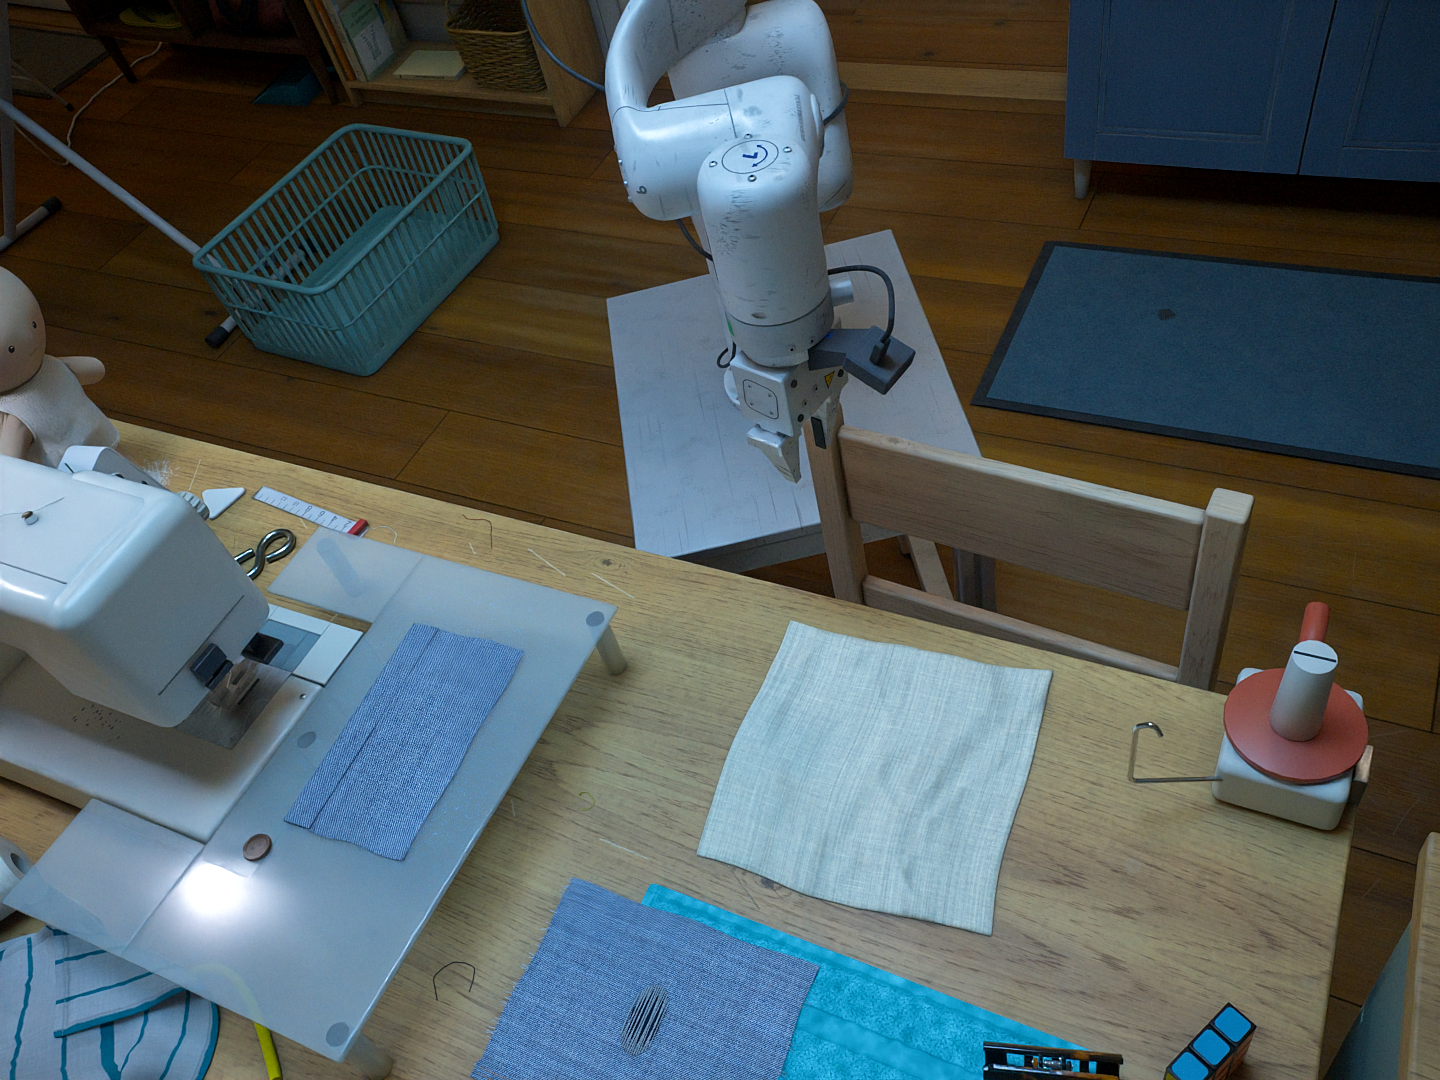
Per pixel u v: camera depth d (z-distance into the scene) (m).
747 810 0.908
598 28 3.196
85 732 0.985
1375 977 1.471
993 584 1.379
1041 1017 0.778
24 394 1.141
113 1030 0.879
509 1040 0.824
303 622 1.021
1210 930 0.795
